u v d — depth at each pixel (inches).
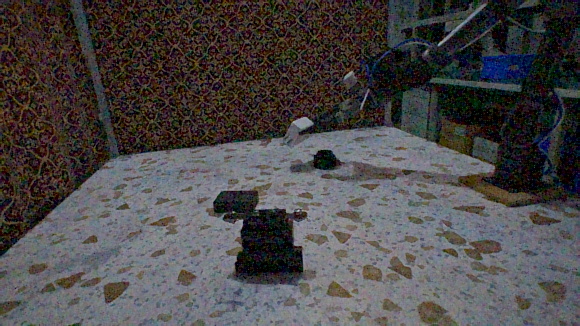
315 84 48.72
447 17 113.69
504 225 21.29
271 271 18.31
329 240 21.09
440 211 23.73
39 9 32.76
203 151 44.53
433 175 30.46
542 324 13.66
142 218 26.06
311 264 18.80
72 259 21.01
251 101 47.32
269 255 17.95
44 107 30.08
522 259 17.84
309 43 46.53
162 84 44.73
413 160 34.91
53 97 32.75
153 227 24.47
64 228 25.31
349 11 45.90
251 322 14.95
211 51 44.71
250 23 44.27
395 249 19.62
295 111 49.04
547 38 21.63
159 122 46.23
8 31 26.85
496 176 26.20
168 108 45.91
